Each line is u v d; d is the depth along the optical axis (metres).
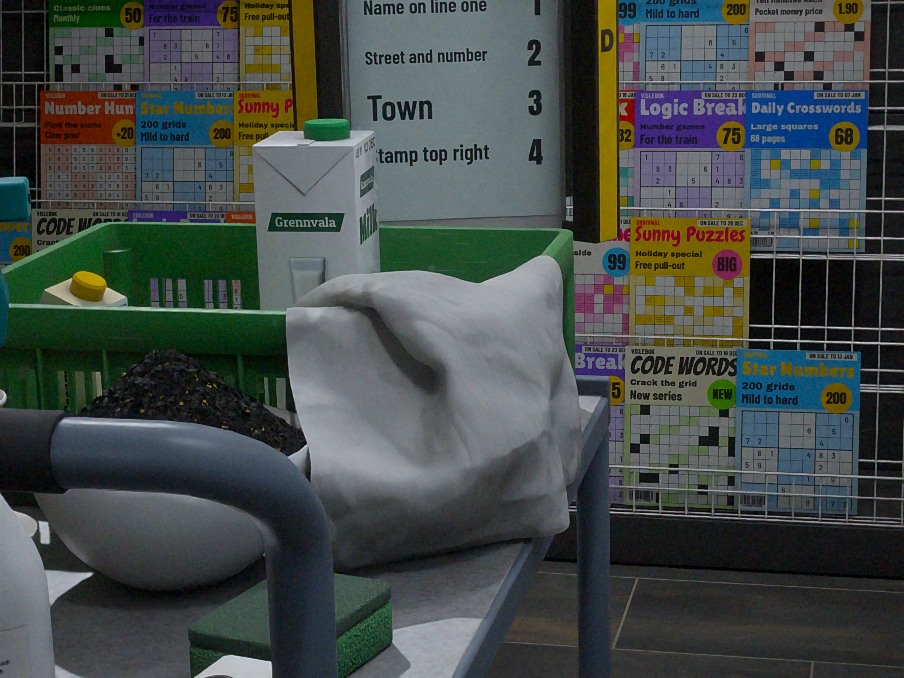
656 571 3.261
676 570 3.263
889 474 3.451
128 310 1.140
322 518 0.685
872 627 3.001
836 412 3.209
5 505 0.785
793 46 3.297
